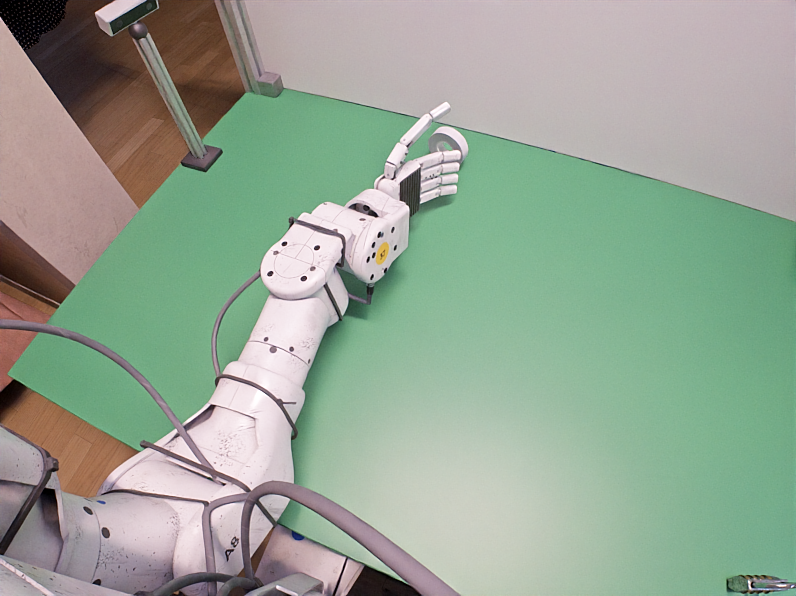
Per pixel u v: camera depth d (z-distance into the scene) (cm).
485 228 73.3
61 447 125.8
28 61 73.2
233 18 78.9
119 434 57.0
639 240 71.4
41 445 126.1
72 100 216.3
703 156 70.8
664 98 65.8
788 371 59.0
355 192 78.0
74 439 127.1
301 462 55.0
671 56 60.3
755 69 56.7
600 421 56.7
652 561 48.0
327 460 55.1
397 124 87.1
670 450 54.4
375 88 85.9
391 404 58.6
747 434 54.9
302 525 51.3
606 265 69.0
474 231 73.0
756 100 60.0
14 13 130.4
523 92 74.7
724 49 56.5
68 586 11.3
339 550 49.8
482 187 78.0
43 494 24.4
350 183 79.2
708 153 70.0
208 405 43.6
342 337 63.8
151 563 29.5
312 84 90.8
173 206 77.7
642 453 54.4
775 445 53.9
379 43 77.2
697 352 61.1
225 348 63.3
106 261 71.9
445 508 51.9
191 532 31.8
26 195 81.4
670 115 67.6
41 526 22.3
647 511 50.8
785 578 45.9
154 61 64.8
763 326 62.8
